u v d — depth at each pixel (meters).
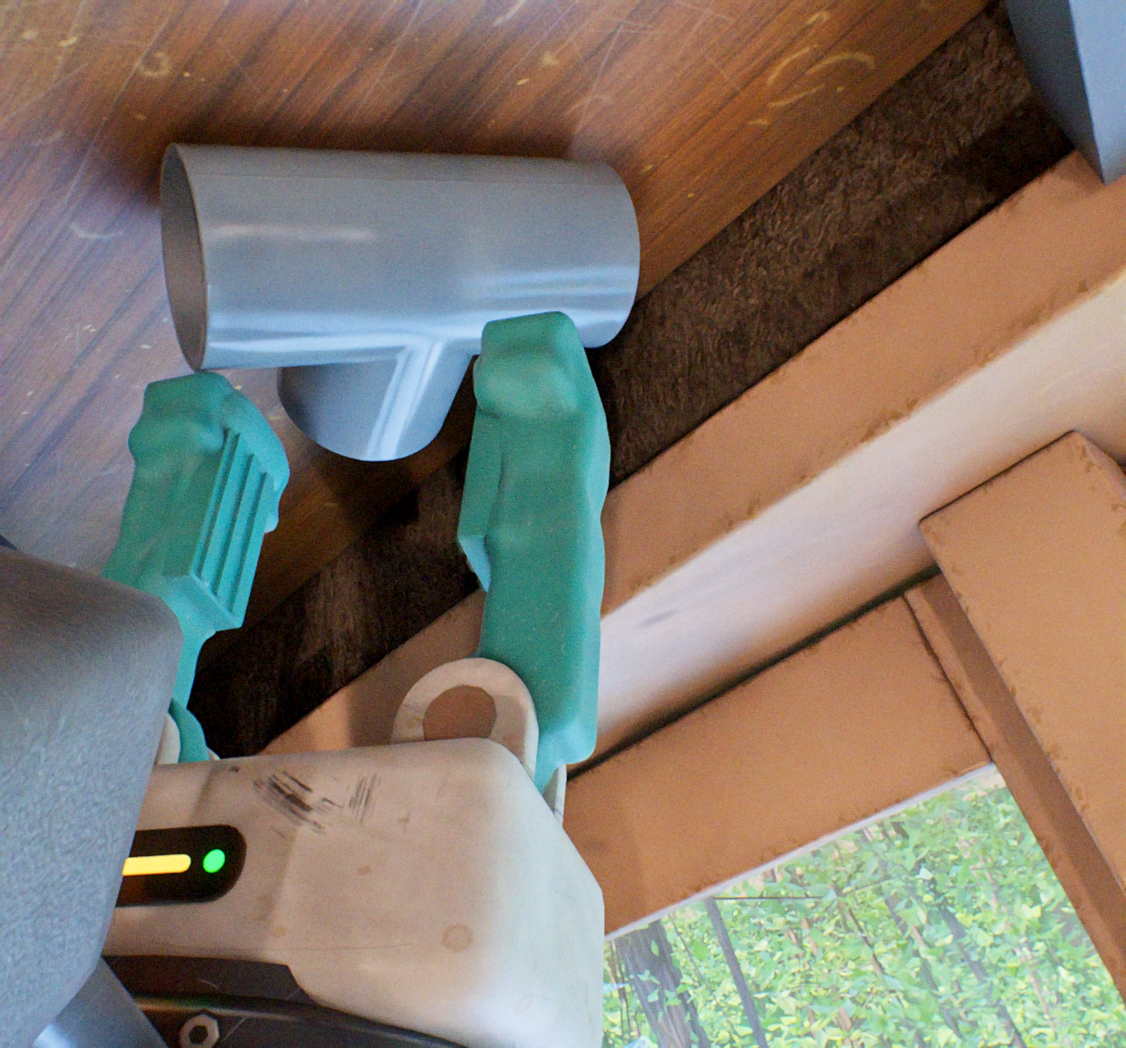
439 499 0.307
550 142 0.205
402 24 0.170
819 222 0.240
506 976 0.096
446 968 0.093
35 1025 0.051
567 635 0.132
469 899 0.096
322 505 0.297
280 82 0.172
